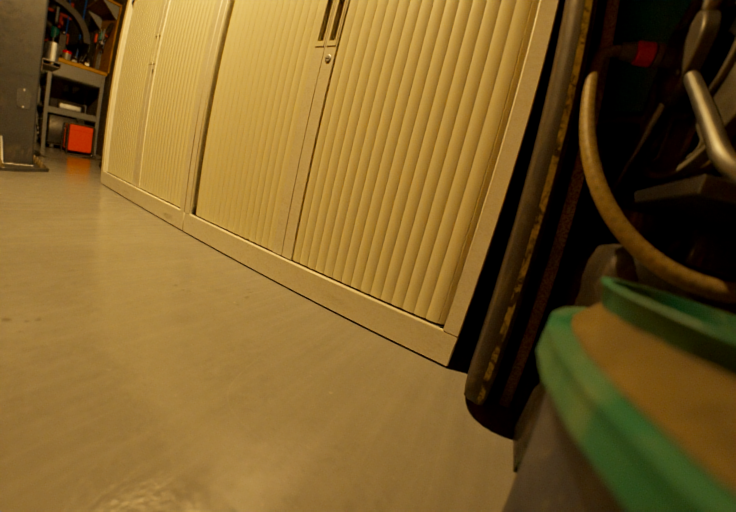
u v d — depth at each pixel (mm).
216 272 686
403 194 563
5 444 185
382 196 586
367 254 611
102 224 774
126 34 1196
